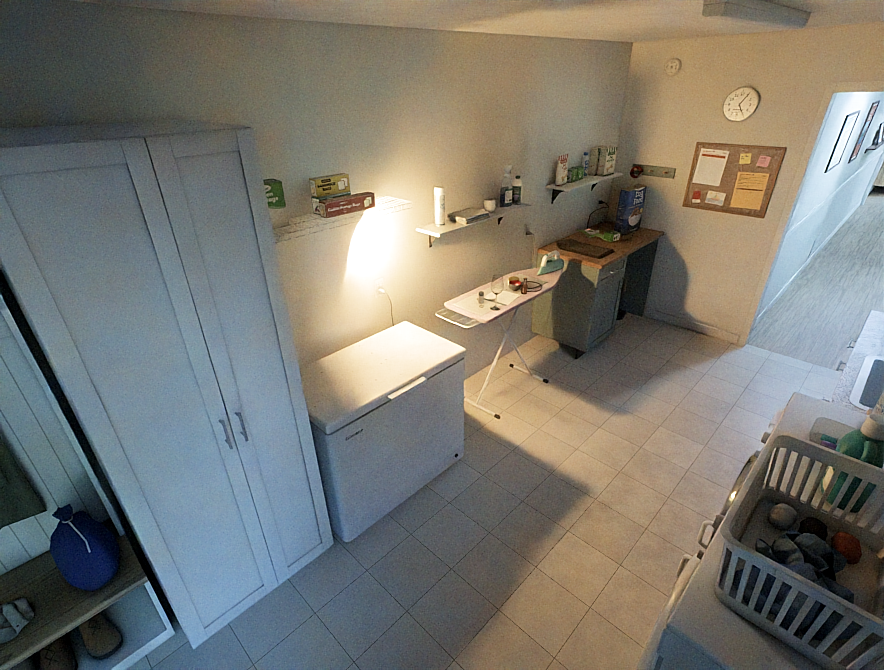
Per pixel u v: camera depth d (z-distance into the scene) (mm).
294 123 2188
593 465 3031
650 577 2349
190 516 1821
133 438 1569
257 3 1592
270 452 1996
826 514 1426
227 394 1754
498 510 2732
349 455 2287
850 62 3208
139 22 1679
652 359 4134
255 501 2015
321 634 2137
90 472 1900
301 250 2433
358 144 2466
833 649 1141
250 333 1749
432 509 2748
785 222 3742
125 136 1299
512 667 2004
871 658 1013
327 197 2328
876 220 7701
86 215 1284
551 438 3265
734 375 3893
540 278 3506
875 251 6426
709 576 1306
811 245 5750
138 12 1669
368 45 2323
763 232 3880
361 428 2285
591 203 4461
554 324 4199
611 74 3977
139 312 1456
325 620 2191
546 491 2850
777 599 1208
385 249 2835
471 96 2922
